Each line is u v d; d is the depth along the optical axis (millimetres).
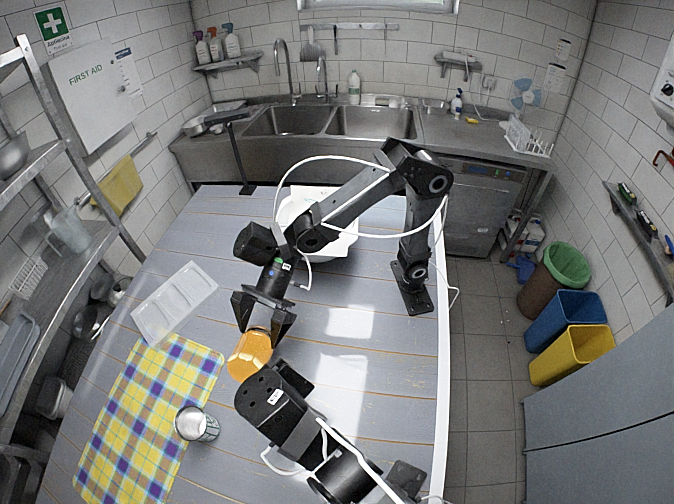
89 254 714
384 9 1238
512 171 1297
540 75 1308
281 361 370
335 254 685
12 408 345
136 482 406
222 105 1796
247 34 1431
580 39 1011
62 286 624
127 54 947
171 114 1449
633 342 565
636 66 688
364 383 599
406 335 674
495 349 1484
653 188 756
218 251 885
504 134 1433
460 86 1535
